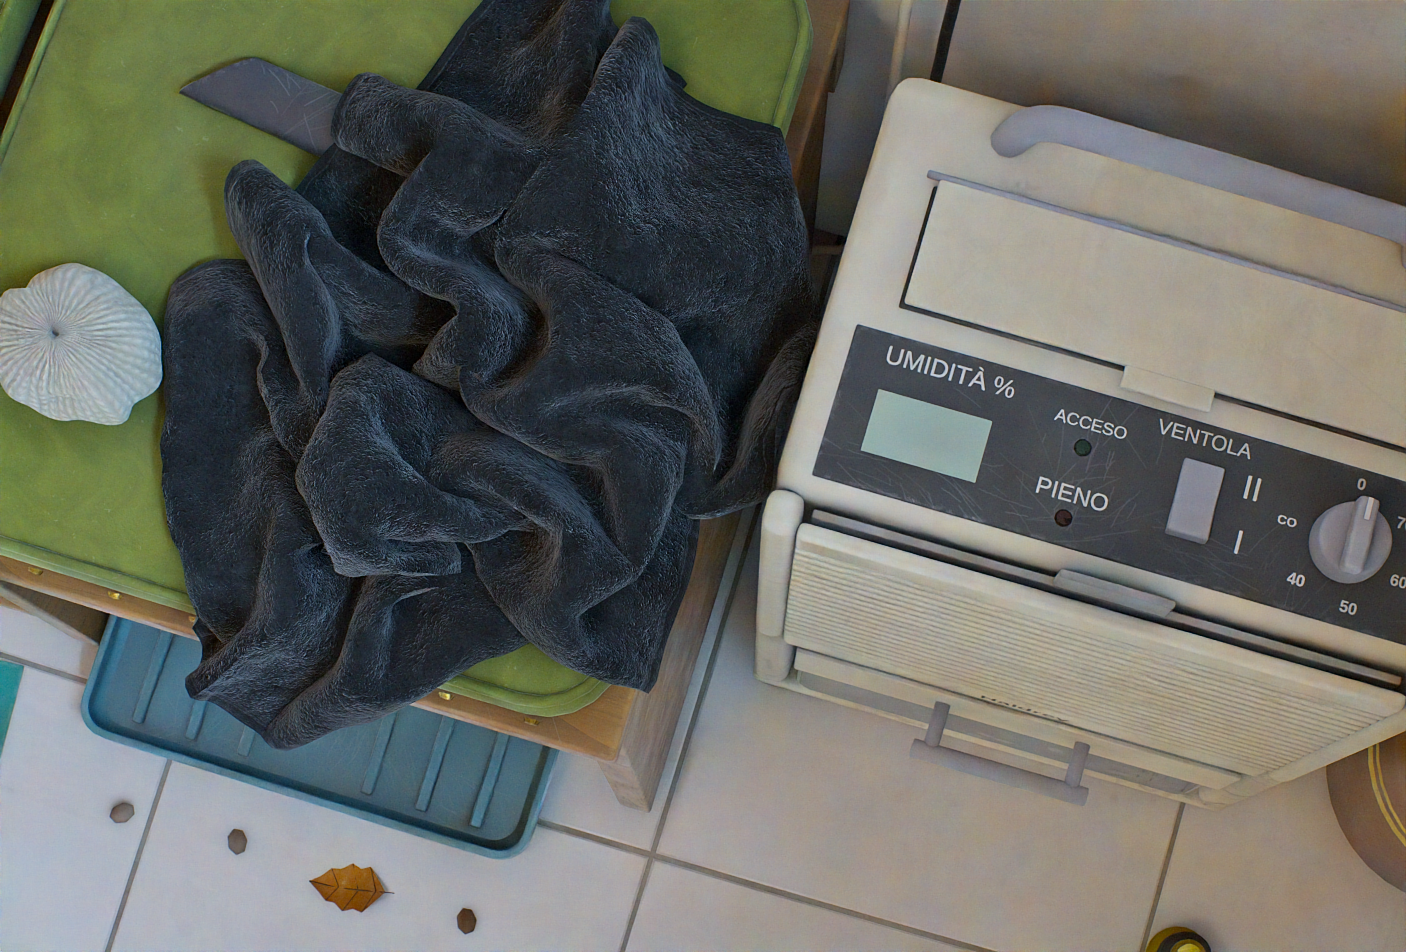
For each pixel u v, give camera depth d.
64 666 1.555
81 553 1.106
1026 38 1.219
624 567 1.054
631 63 1.100
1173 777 1.425
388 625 1.073
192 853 1.530
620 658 1.073
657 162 1.105
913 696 1.385
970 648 1.199
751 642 1.553
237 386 1.108
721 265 1.097
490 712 1.129
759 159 1.127
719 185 1.118
